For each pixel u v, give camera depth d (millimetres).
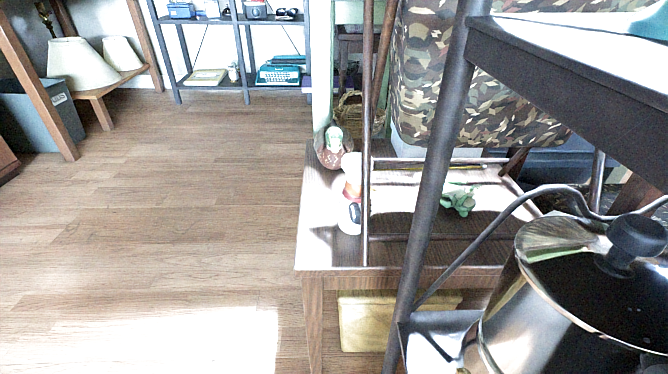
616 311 147
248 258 1015
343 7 885
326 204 608
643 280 153
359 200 505
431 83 372
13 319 842
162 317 846
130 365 747
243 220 1164
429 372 285
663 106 68
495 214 588
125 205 1230
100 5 2055
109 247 1051
